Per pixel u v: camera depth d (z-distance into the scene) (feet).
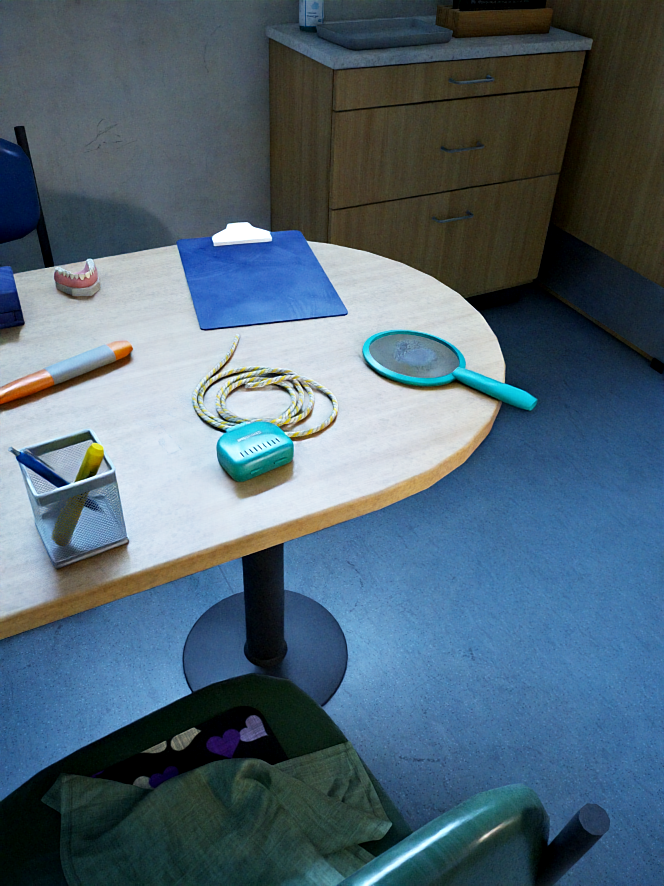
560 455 6.992
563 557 6.000
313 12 6.800
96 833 2.647
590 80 7.943
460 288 8.379
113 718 4.773
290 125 7.310
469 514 6.340
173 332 3.686
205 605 5.498
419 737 4.757
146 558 2.555
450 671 5.144
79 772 2.831
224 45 7.088
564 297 9.171
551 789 4.521
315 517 2.761
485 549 6.037
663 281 7.819
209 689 3.140
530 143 7.675
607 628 5.472
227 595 5.577
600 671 5.185
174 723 3.005
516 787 1.833
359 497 2.832
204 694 3.116
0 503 2.729
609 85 7.746
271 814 2.646
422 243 7.766
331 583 5.705
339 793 2.806
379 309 3.939
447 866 1.620
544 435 7.216
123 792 2.740
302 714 3.059
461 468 6.794
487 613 5.540
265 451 2.871
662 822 4.384
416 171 7.229
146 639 5.248
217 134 7.549
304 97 6.905
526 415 7.454
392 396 3.340
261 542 2.701
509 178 7.809
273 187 8.058
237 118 7.550
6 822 2.674
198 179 7.725
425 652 5.256
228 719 3.022
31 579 2.464
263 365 3.491
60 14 6.320
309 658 5.132
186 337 3.654
